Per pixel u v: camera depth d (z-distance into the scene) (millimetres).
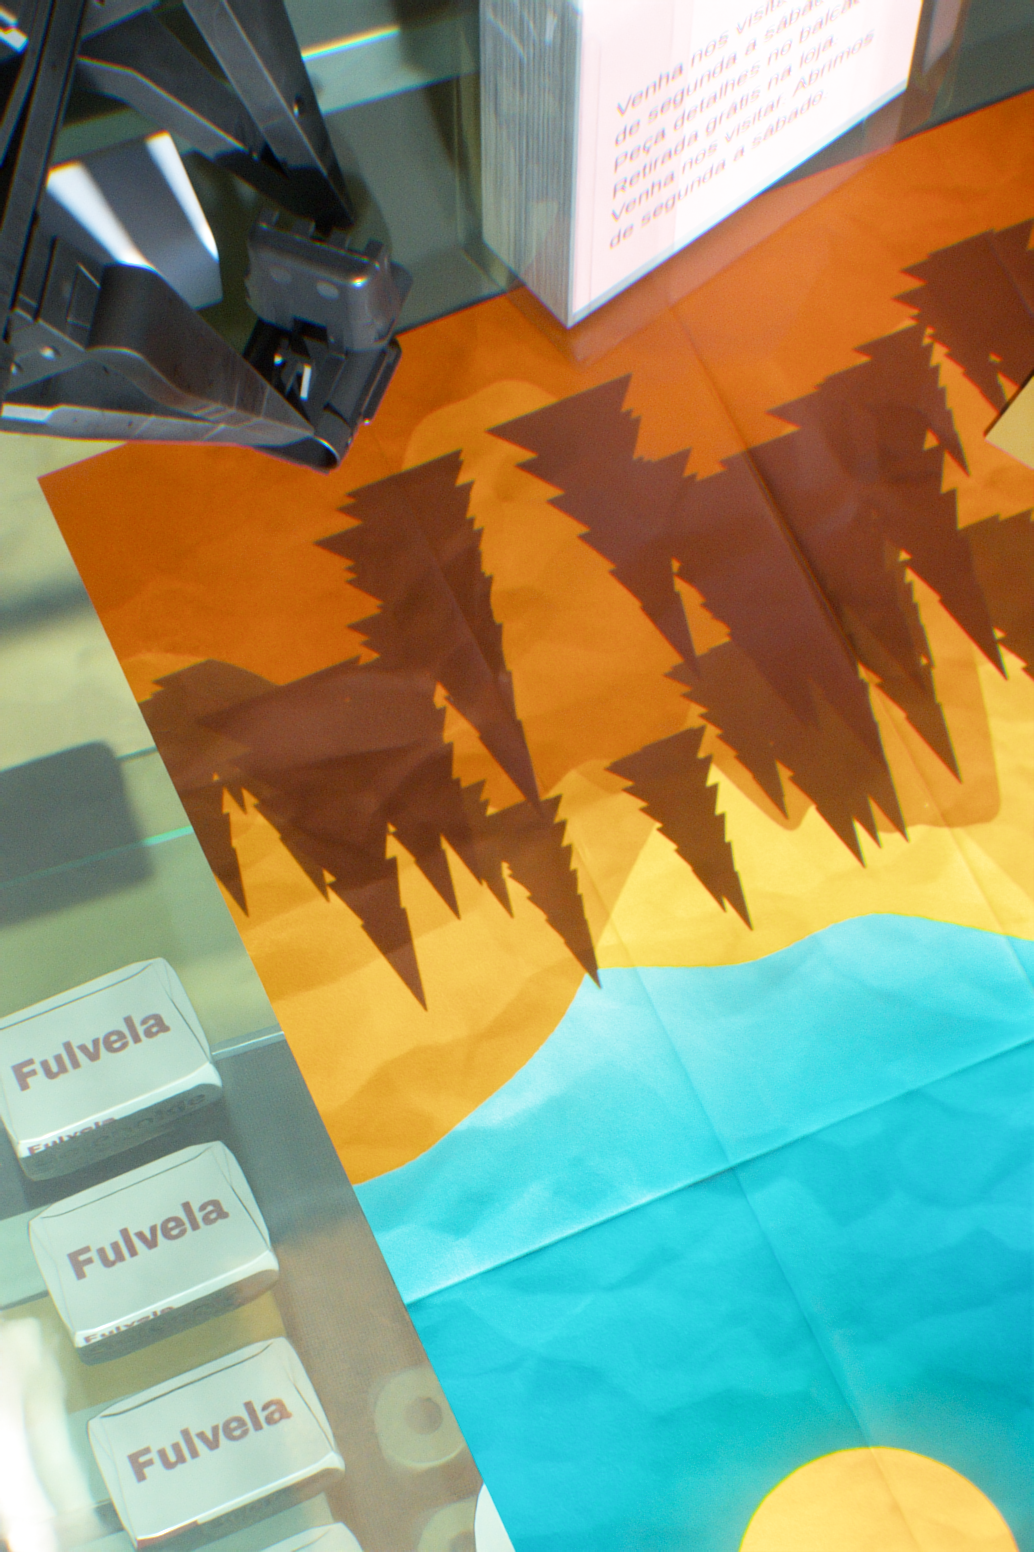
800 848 658
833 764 664
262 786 666
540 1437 619
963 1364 622
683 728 668
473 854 660
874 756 665
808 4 653
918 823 660
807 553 681
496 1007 649
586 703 670
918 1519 612
